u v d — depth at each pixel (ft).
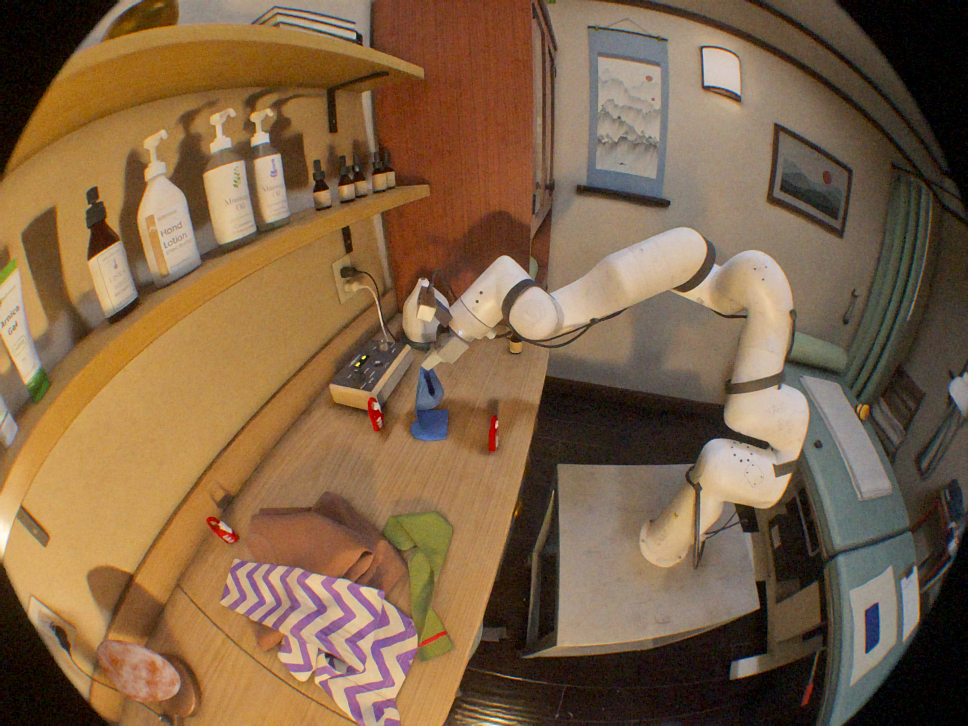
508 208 2.508
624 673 2.418
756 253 1.040
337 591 1.147
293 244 1.254
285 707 0.662
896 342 2.037
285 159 1.582
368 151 2.376
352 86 1.715
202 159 1.012
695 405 5.805
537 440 5.676
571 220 4.627
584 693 2.296
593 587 1.634
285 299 1.958
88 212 0.388
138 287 0.892
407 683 0.893
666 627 1.313
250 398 1.773
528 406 2.281
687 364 5.403
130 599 0.621
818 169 2.316
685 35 2.089
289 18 0.655
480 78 1.857
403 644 1.033
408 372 2.621
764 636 2.103
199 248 1.206
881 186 1.476
